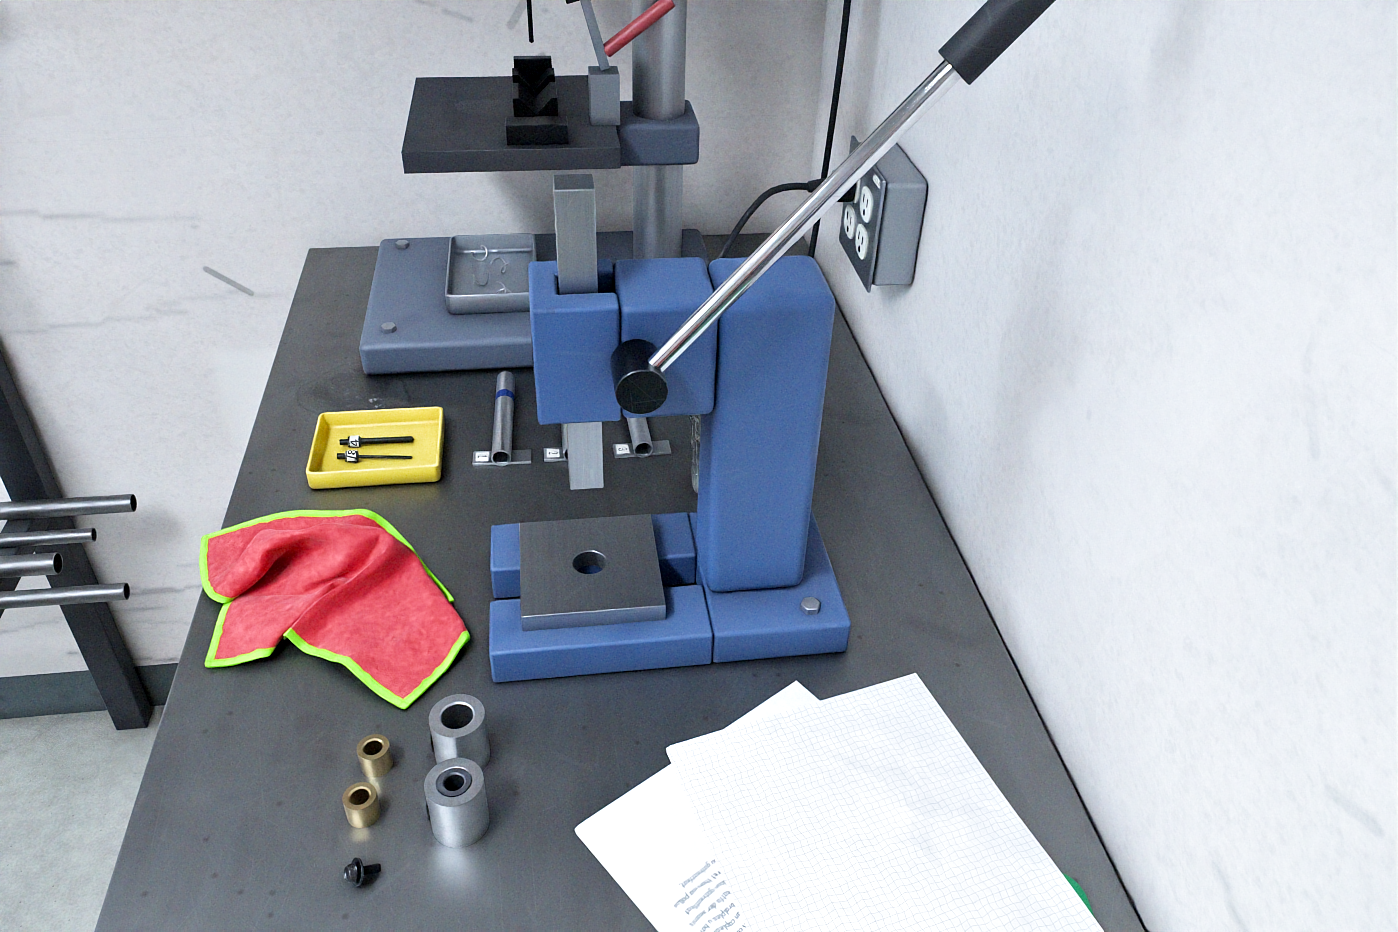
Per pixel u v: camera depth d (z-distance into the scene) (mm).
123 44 1239
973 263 923
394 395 1135
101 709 1863
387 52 1285
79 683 1820
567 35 1303
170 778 753
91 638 1701
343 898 687
